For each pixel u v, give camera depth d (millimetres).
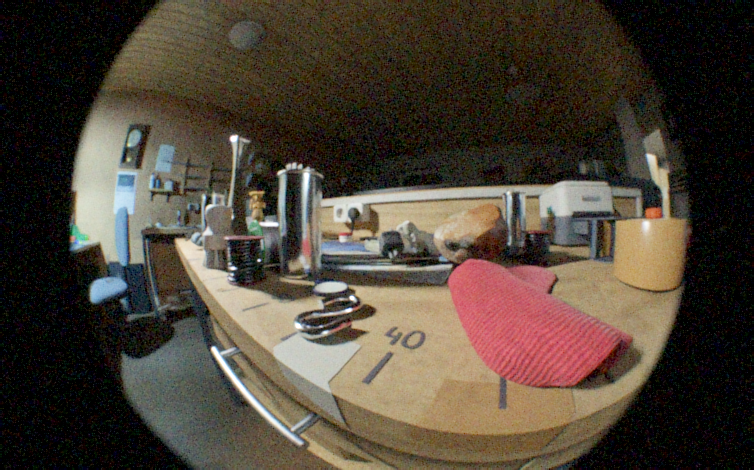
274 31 861
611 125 1185
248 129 2097
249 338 76
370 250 348
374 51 1287
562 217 275
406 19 907
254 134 2197
